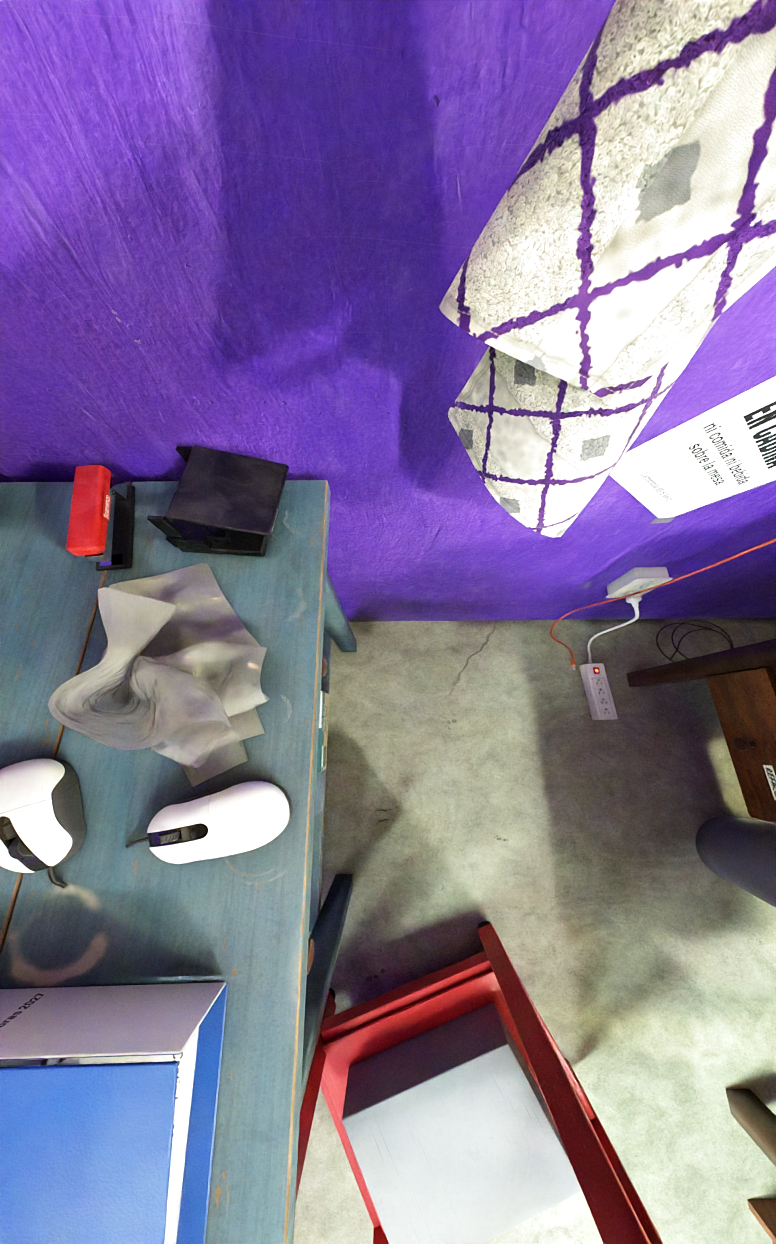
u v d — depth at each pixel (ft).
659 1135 2.536
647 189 0.465
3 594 1.244
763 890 2.515
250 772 1.053
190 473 1.137
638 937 2.916
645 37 0.376
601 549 2.290
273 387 1.170
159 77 0.609
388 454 1.465
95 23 0.562
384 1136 1.948
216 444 1.403
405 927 2.936
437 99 0.634
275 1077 0.834
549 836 3.157
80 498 1.187
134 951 0.912
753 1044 2.698
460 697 3.561
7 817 0.906
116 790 1.037
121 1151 0.650
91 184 0.728
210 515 1.111
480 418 0.934
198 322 0.979
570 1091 1.561
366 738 3.430
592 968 2.849
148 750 1.073
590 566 2.538
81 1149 0.650
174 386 1.162
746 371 1.134
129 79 0.611
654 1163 2.490
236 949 0.914
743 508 1.865
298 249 0.831
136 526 1.337
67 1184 0.639
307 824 1.009
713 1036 2.713
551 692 3.579
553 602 3.287
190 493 1.117
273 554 1.298
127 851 0.986
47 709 1.114
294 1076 0.836
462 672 3.645
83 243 0.817
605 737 3.436
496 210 0.531
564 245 0.520
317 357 1.076
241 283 0.894
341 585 2.831
